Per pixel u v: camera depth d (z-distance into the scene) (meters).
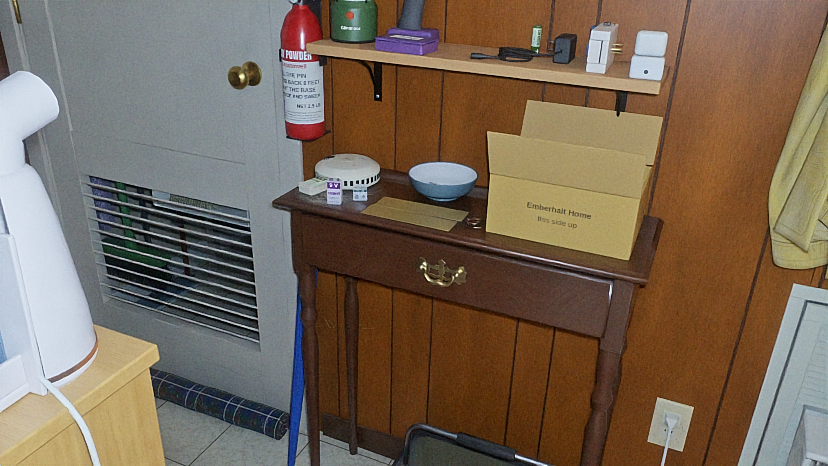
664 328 1.315
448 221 1.179
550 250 1.090
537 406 1.511
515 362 1.490
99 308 2.047
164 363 2.018
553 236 1.102
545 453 1.553
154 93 1.638
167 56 1.577
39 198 0.552
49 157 1.879
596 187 1.036
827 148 0.935
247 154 1.581
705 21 1.084
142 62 1.616
